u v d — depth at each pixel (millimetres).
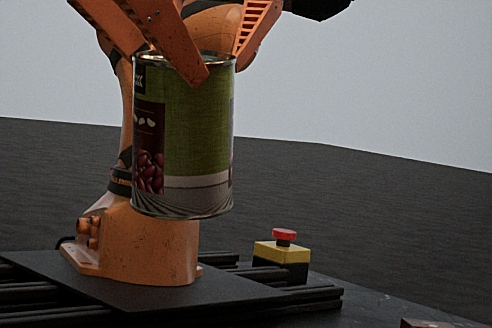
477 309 4997
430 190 12685
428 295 5209
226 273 1273
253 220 7330
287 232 1458
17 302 1051
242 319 1159
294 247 1469
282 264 1424
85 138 13702
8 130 13209
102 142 13372
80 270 1149
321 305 1275
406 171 16157
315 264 5723
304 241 6596
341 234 7206
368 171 14849
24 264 1155
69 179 8385
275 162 14068
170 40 574
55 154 10580
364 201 9993
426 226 8472
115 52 1219
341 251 6368
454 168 19302
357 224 7952
